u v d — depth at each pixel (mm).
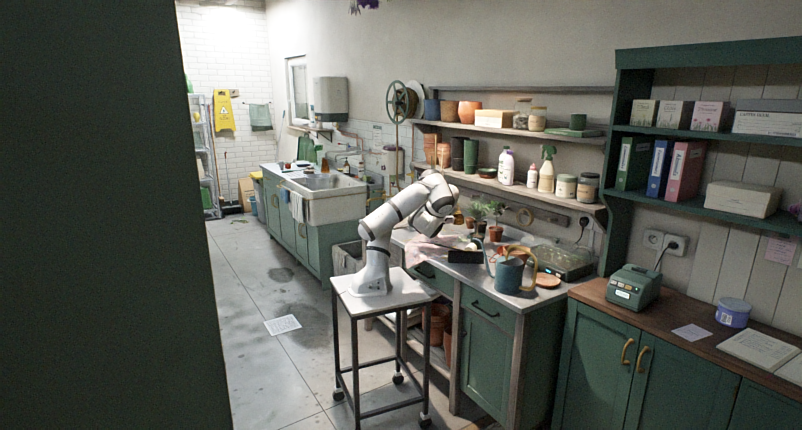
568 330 1856
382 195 3583
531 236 2423
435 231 2242
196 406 644
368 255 2027
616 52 1589
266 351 2874
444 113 2646
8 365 504
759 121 1321
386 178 3750
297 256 4147
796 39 1169
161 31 505
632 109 1658
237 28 5694
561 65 2130
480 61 2592
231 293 3679
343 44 4061
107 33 479
